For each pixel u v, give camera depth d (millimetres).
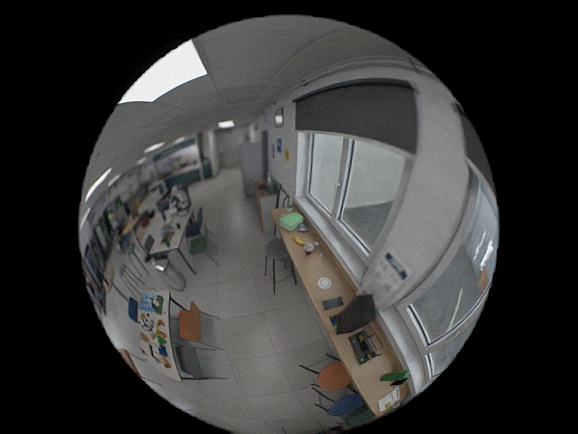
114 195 2118
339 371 586
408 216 464
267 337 1424
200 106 1186
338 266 1116
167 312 846
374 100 361
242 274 2218
